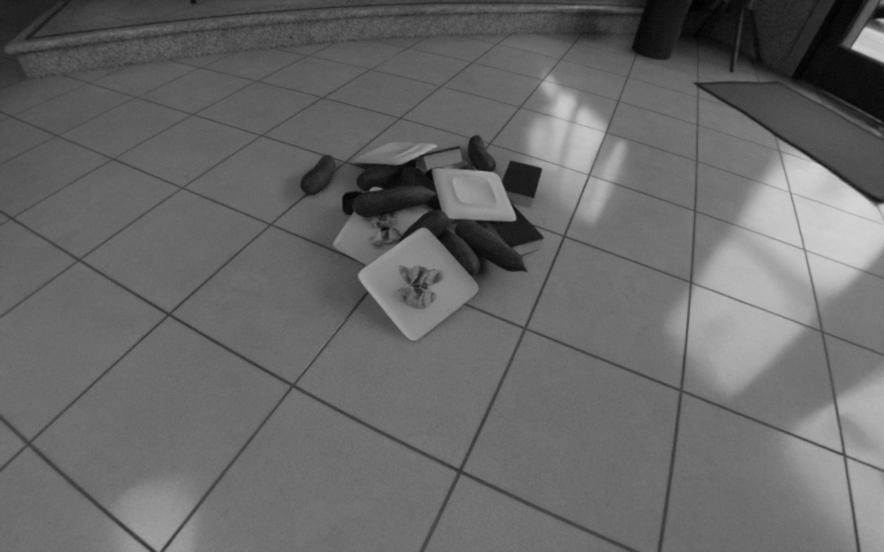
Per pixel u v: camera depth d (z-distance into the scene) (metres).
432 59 1.774
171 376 0.711
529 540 0.574
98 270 0.866
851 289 0.967
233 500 0.584
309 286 0.874
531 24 2.090
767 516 0.601
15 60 1.676
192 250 0.923
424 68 1.698
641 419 0.711
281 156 1.197
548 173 1.214
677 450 0.673
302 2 1.847
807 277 0.986
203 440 0.640
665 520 0.597
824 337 0.856
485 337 0.814
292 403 0.697
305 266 0.911
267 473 0.615
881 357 0.824
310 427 0.671
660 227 1.080
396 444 0.662
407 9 1.846
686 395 0.746
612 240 1.030
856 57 1.782
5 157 1.147
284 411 0.686
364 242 0.935
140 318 0.789
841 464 0.660
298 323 0.809
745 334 0.851
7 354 0.709
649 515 0.601
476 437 0.678
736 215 1.145
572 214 1.091
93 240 0.926
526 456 0.659
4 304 0.785
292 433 0.662
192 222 0.987
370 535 0.568
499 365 0.773
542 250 0.989
